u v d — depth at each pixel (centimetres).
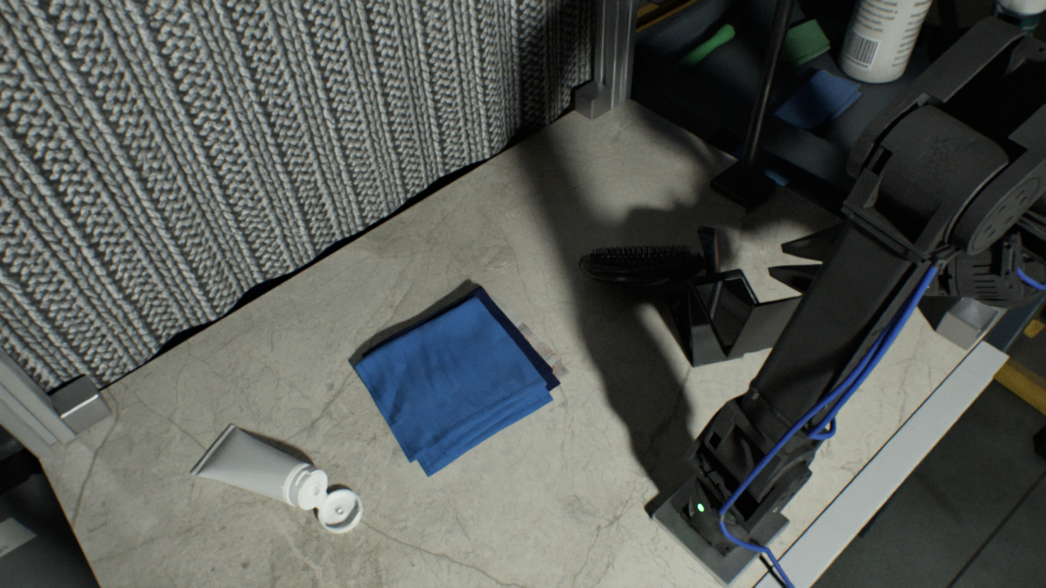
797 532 67.7
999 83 43.7
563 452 74.2
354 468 74.3
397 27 83.4
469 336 82.6
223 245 84.5
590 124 108.1
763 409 56.1
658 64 119.6
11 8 57.4
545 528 69.2
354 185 91.2
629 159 102.6
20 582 122.7
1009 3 103.3
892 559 153.7
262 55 74.1
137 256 77.6
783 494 57.7
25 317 72.1
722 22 135.0
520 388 77.9
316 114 81.7
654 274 81.7
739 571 64.6
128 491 74.0
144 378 82.9
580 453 74.0
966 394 76.3
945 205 41.2
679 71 118.0
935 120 42.6
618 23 99.6
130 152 69.8
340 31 77.9
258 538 70.1
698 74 124.9
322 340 85.0
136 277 79.0
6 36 58.6
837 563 153.8
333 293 89.6
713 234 81.1
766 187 95.7
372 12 79.8
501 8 91.9
